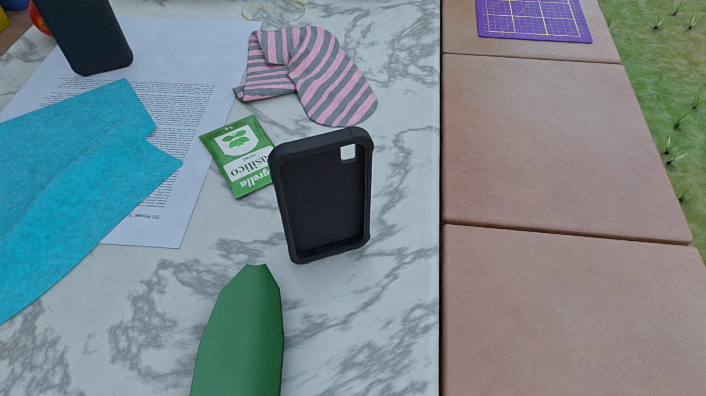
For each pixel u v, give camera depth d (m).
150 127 0.555
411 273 0.440
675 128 1.651
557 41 0.710
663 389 0.391
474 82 0.651
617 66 0.671
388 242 0.462
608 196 0.521
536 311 0.436
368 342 0.399
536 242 0.484
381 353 0.393
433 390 0.375
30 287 0.432
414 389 0.374
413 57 0.656
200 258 0.453
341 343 0.398
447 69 0.670
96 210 0.486
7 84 0.626
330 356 0.391
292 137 0.557
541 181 0.536
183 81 0.625
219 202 0.496
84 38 0.592
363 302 0.422
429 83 0.619
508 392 0.391
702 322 0.428
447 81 0.653
